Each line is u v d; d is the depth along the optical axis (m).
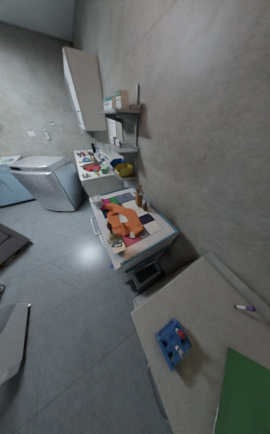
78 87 0.935
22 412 0.600
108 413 0.614
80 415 0.605
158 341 0.298
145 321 0.365
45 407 0.616
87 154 1.952
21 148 1.838
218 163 0.363
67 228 1.699
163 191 0.720
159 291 0.436
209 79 0.300
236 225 0.379
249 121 0.262
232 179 0.342
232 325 0.361
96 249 1.454
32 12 0.967
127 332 0.882
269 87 0.217
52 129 1.874
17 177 1.395
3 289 1.046
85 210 2.041
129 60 0.555
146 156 0.751
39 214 1.911
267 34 0.196
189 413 0.242
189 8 0.278
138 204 0.718
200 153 0.406
